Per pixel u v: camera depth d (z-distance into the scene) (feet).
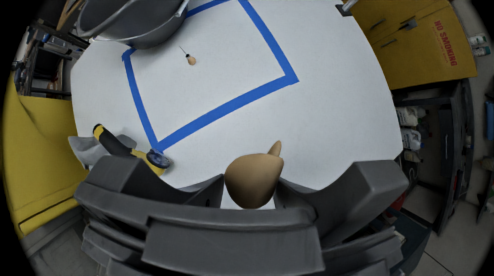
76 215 2.675
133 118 1.237
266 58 1.295
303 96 1.363
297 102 1.364
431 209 2.551
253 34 1.255
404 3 1.149
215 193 0.350
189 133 1.311
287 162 1.418
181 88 1.258
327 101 1.388
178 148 1.316
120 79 1.165
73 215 2.515
